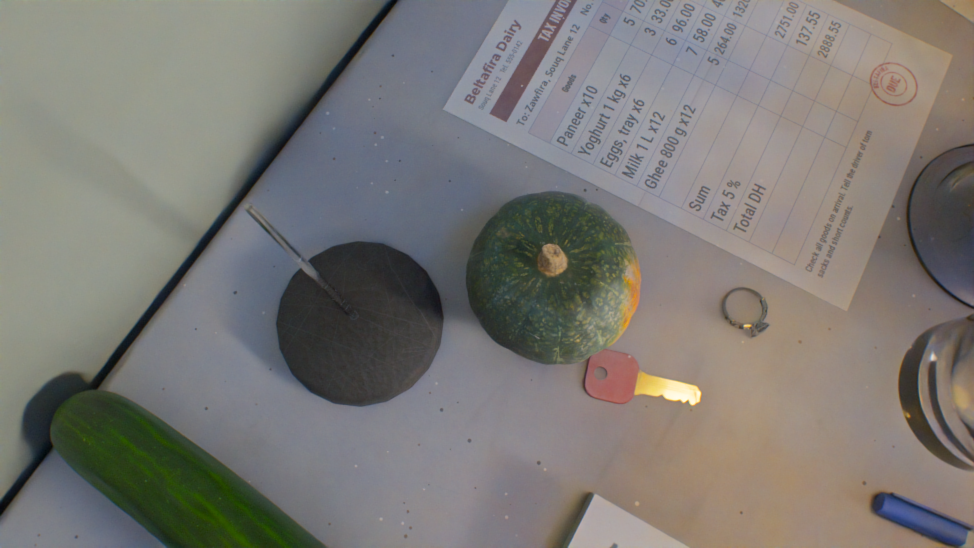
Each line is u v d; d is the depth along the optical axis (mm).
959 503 302
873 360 317
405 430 311
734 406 313
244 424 312
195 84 267
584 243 280
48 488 306
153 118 257
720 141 342
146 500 272
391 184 338
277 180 339
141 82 241
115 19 216
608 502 290
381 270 315
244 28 274
